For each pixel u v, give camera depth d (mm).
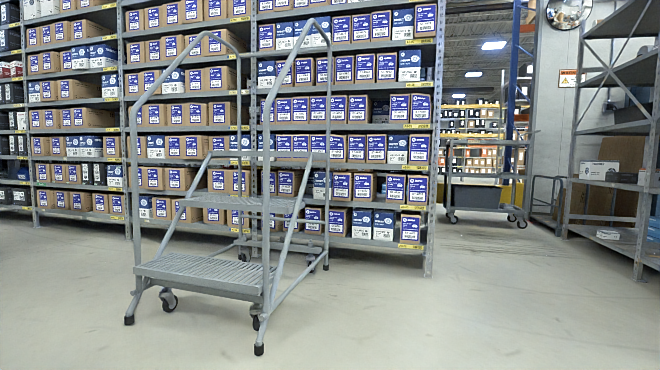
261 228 1971
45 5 2337
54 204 2554
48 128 2453
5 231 2468
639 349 1058
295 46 1198
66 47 2440
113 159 2285
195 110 2060
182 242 2308
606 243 1984
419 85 1641
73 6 2271
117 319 1206
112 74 2217
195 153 2048
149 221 2243
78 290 1448
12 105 2559
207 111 2062
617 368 959
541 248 2325
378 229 1798
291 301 1407
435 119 1632
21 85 2593
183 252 2072
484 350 1061
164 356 993
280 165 1909
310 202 1878
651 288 1586
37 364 923
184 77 2087
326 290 1532
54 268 1712
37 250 2016
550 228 3031
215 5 1934
